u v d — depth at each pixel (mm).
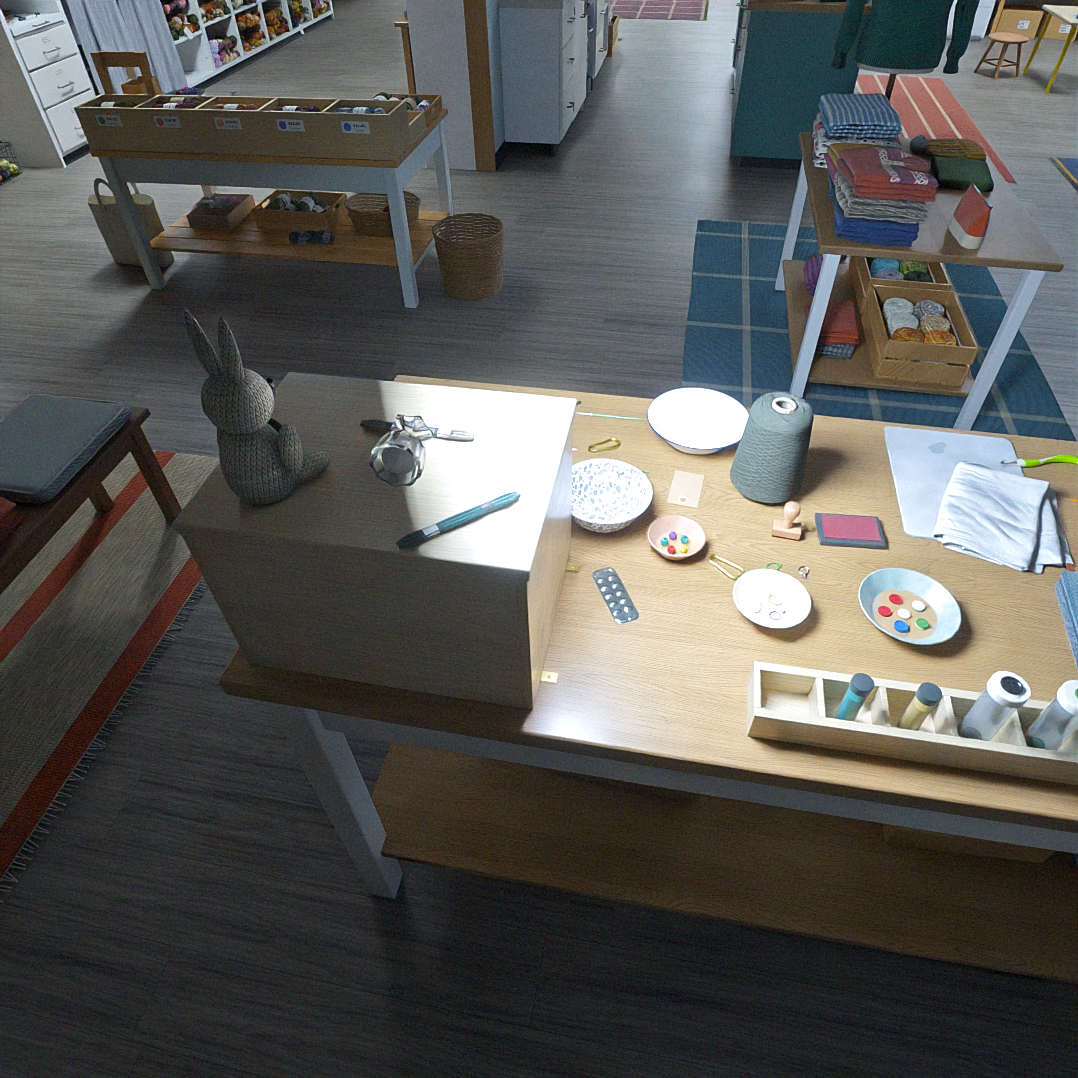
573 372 3103
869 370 2788
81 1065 1411
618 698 955
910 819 994
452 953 1550
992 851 1434
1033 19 7274
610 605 1063
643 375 3079
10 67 4622
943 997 1471
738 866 1454
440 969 1529
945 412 2859
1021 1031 1425
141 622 2189
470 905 1618
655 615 1050
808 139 3066
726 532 1165
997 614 1040
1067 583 1034
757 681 911
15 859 1698
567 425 922
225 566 850
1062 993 1469
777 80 4385
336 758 1198
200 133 3093
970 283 3608
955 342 2673
